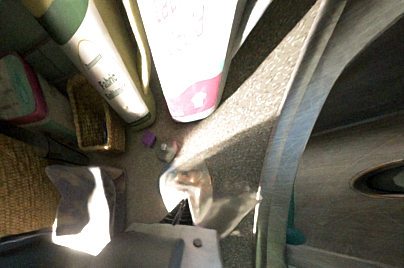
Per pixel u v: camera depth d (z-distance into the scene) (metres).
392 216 0.282
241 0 0.127
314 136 0.307
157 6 0.125
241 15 0.137
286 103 0.176
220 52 0.143
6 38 0.281
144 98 0.223
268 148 0.183
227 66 0.162
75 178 0.357
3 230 0.362
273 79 0.185
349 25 0.166
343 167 0.294
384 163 0.281
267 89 0.187
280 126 0.177
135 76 0.197
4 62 0.286
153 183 0.283
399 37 0.180
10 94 0.298
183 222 0.119
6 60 0.283
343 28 0.167
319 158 0.304
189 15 0.124
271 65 0.187
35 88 0.267
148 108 0.239
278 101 0.182
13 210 0.370
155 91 0.269
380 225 0.286
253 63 0.195
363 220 0.290
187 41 0.135
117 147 0.280
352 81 0.211
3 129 0.600
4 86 0.302
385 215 0.284
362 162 0.288
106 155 0.358
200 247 0.061
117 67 0.179
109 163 0.355
